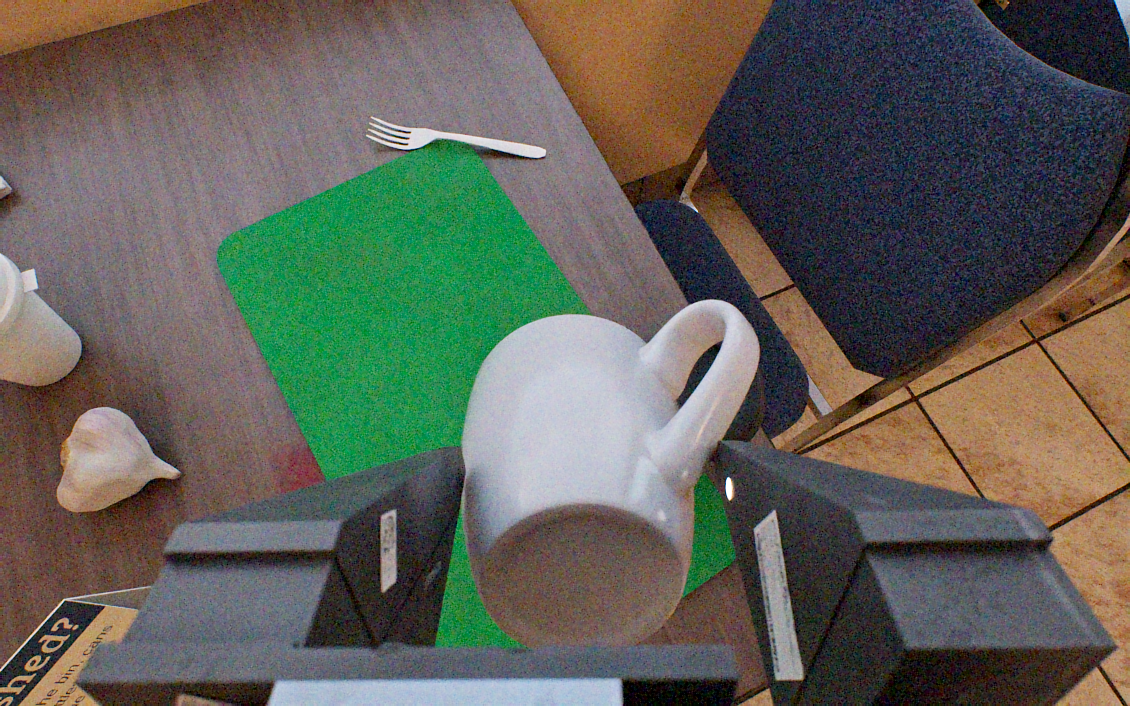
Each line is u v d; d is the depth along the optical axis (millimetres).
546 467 162
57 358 447
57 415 455
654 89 1095
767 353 805
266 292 494
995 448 1267
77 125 549
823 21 615
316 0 614
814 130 665
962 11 516
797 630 113
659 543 159
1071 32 802
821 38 623
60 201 520
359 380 471
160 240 511
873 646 84
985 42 507
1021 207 516
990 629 76
